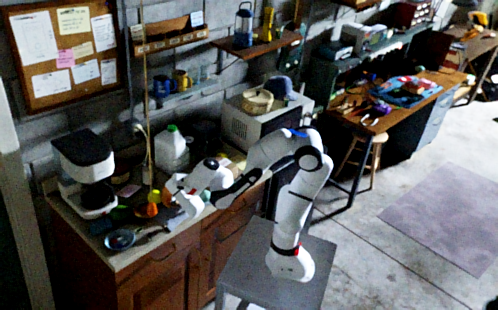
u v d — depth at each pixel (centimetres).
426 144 447.1
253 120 250.3
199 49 245.8
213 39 250.2
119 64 209.9
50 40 182.5
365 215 354.0
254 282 196.4
